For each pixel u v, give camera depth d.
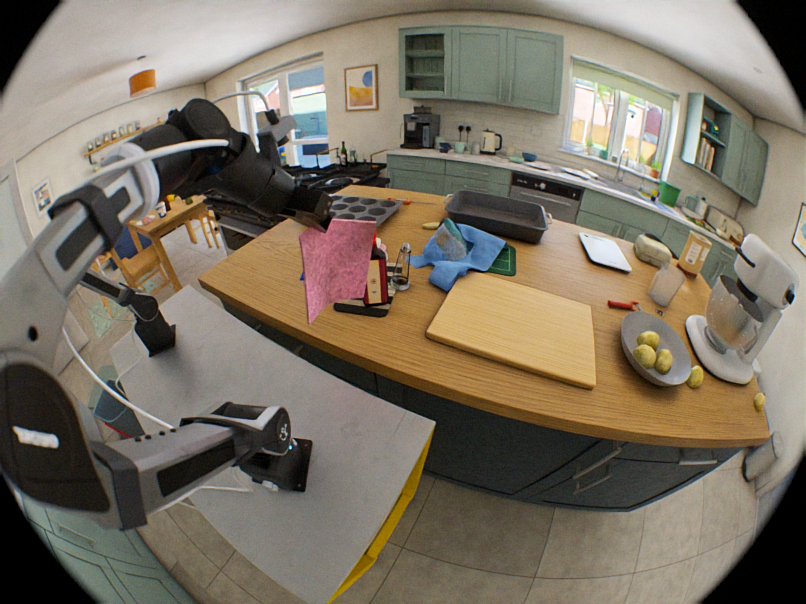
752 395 0.210
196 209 1.945
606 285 0.632
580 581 0.436
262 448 0.215
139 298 0.410
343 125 2.838
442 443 0.651
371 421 0.407
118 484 0.057
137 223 1.679
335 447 0.367
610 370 0.411
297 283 0.651
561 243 0.826
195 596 0.313
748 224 0.981
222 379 0.453
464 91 1.888
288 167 2.088
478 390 0.411
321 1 1.345
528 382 0.416
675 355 0.387
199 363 0.477
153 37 0.844
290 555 0.216
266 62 2.608
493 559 0.651
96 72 0.690
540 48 1.388
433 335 0.495
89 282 0.287
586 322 0.498
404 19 1.837
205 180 0.196
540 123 1.997
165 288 2.116
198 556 0.516
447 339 0.484
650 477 0.396
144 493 0.073
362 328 0.530
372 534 0.257
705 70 0.622
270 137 0.241
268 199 0.258
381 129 2.701
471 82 1.815
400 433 0.390
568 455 0.465
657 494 0.431
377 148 2.857
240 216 1.561
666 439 0.271
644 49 1.021
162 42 1.016
